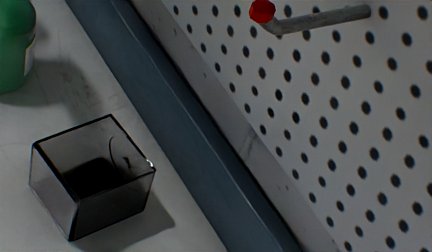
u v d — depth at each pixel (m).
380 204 0.645
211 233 0.884
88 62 0.988
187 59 0.870
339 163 0.673
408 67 0.572
